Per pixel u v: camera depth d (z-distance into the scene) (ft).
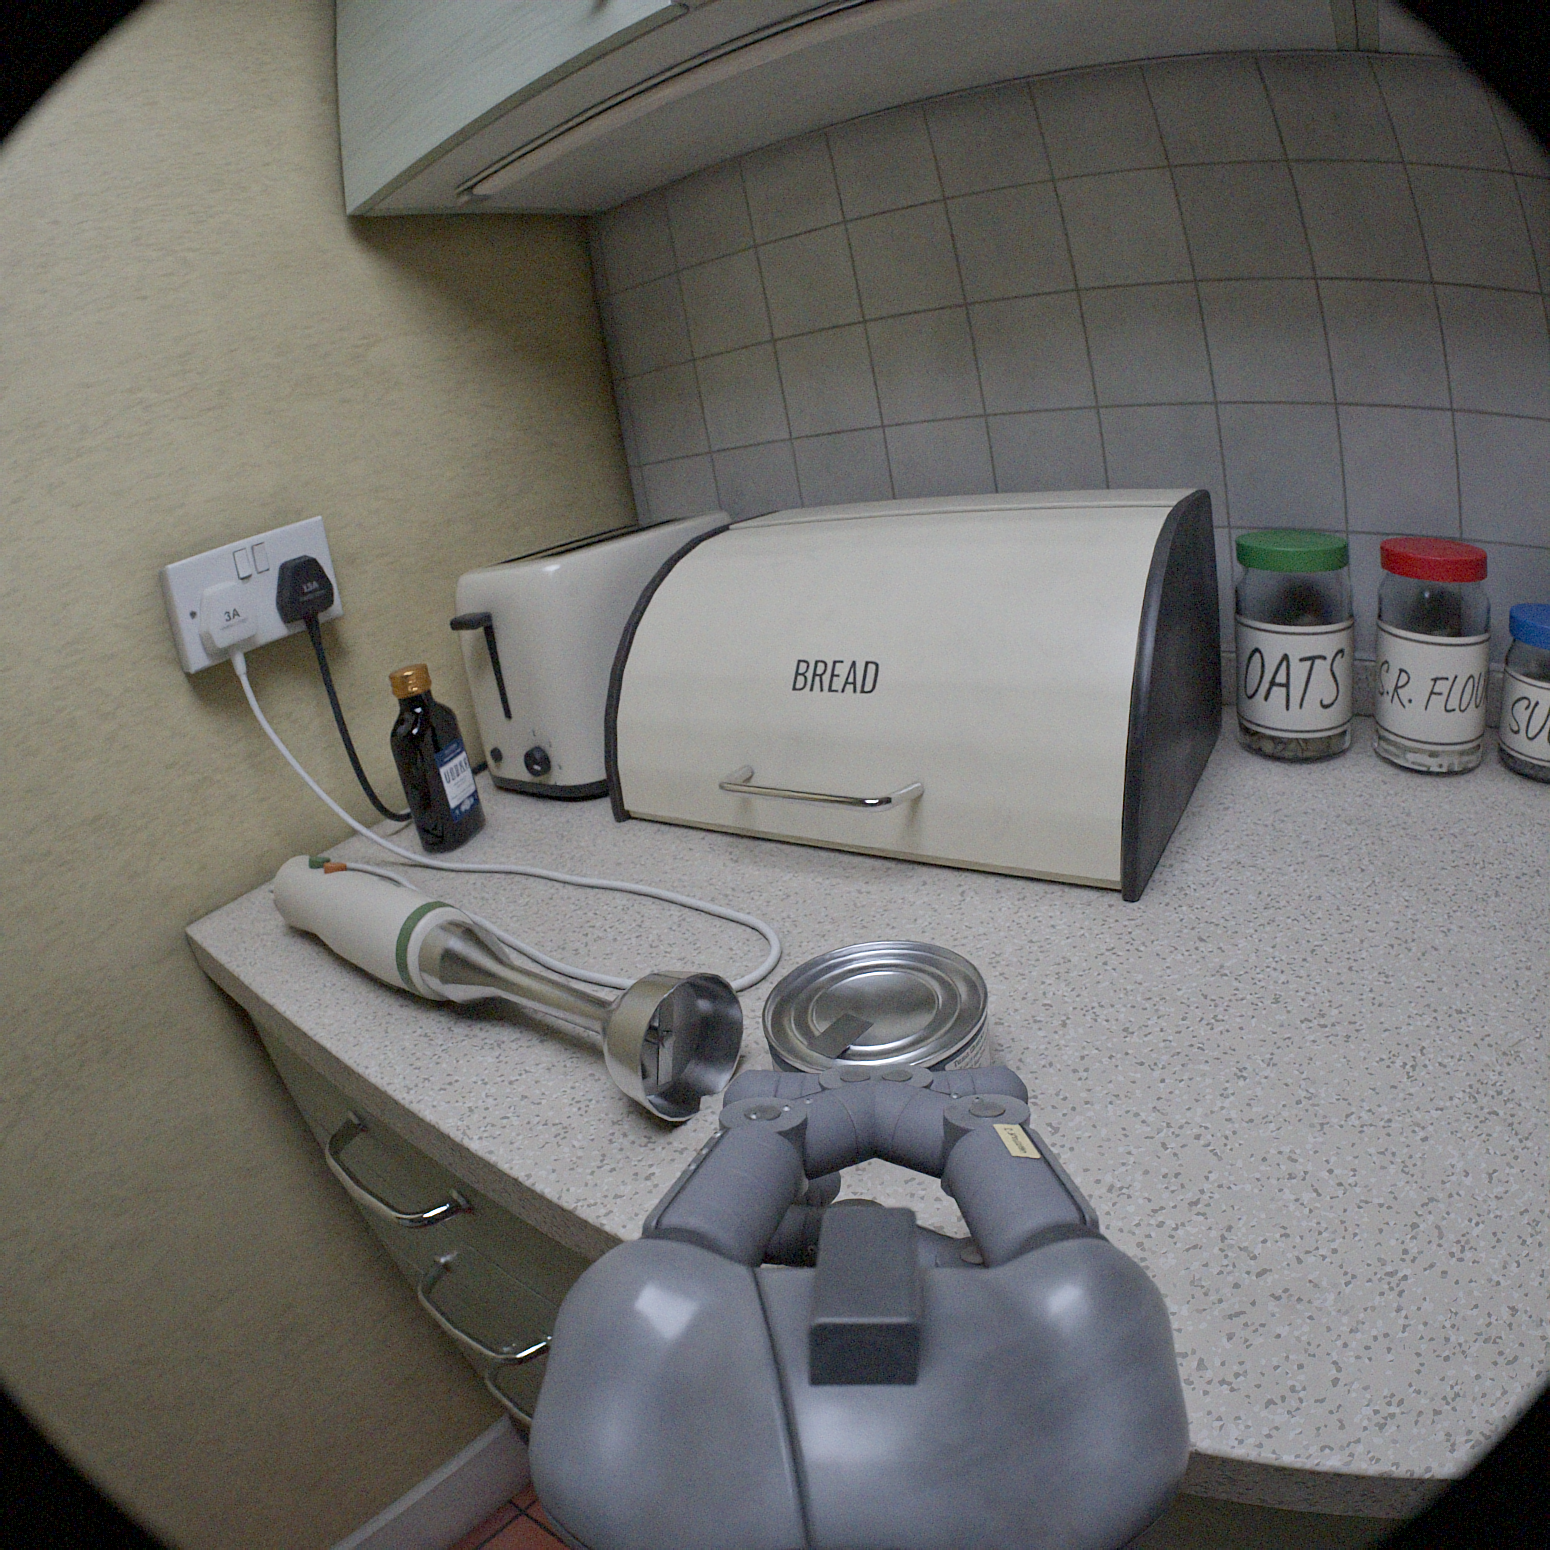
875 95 1.946
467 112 1.653
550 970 1.591
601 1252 1.035
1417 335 1.537
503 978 1.364
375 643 2.446
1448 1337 0.537
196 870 2.031
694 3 1.281
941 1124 0.665
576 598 2.205
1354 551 1.875
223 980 1.856
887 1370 0.322
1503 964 1.017
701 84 1.629
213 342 1.864
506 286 2.621
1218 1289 0.725
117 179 1.457
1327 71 1.318
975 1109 0.663
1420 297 1.486
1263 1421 0.553
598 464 3.059
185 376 1.822
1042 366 2.185
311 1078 1.908
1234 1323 0.677
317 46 1.794
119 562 1.772
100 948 1.790
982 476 2.423
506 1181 1.123
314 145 1.926
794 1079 0.762
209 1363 1.896
